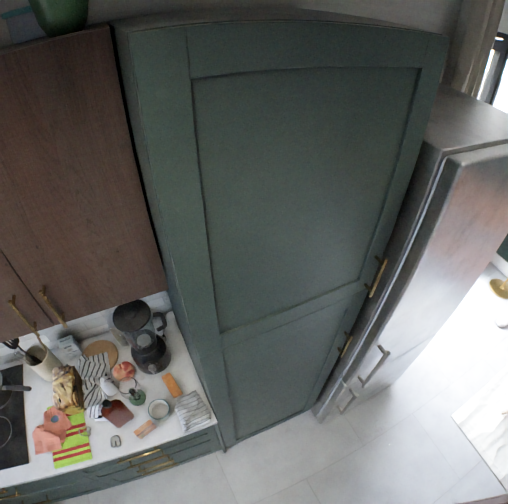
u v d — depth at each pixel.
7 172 0.547
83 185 0.648
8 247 0.649
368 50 0.450
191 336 0.806
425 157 0.692
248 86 0.429
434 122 0.772
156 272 0.912
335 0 0.885
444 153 0.649
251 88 0.433
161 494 1.631
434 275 0.950
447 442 1.784
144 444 1.104
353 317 1.139
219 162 0.497
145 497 1.610
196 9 0.765
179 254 0.578
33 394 1.217
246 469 1.765
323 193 0.645
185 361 1.382
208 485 1.687
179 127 0.422
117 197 0.705
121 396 1.248
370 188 0.700
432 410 1.971
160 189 0.475
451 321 2.524
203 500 1.617
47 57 0.451
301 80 0.455
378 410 2.015
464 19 1.003
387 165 0.672
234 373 1.040
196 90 0.403
